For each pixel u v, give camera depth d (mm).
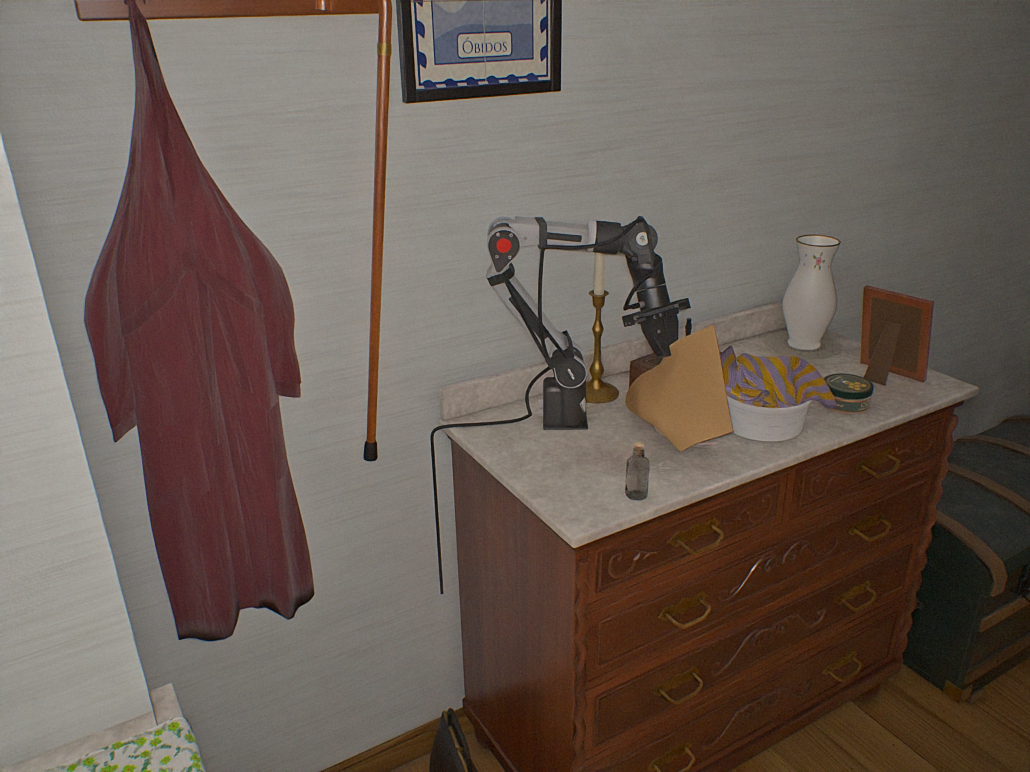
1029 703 2225
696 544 1568
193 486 1405
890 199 2275
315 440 1639
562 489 1488
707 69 1804
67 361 1356
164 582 1582
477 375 1781
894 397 1803
